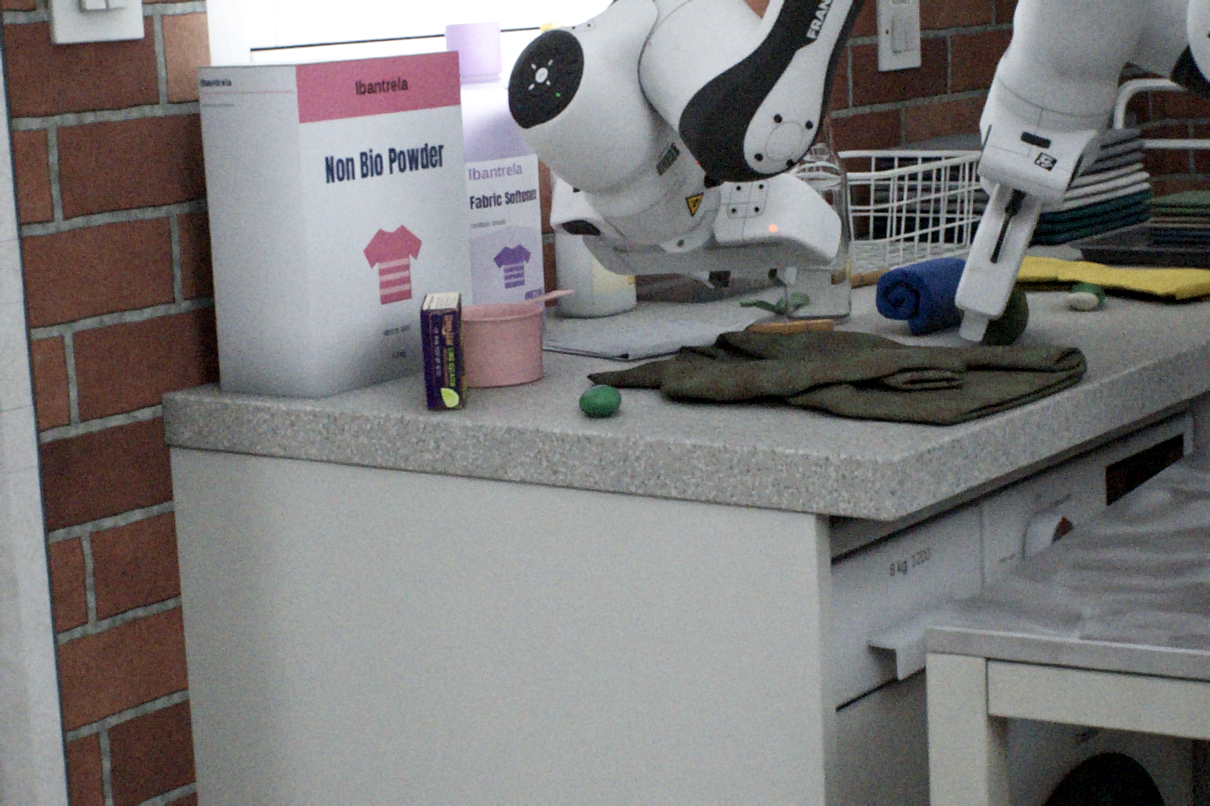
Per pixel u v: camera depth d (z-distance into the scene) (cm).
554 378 184.2
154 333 185.3
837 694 158.8
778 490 153.8
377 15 207.4
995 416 160.3
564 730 168.2
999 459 159.9
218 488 184.7
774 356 178.7
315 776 183.5
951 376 166.0
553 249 224.6
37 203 175.4
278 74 177.4
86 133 178.7
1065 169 170.6
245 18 192.0
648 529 161.0
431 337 171.9
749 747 159.0
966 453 156.1
